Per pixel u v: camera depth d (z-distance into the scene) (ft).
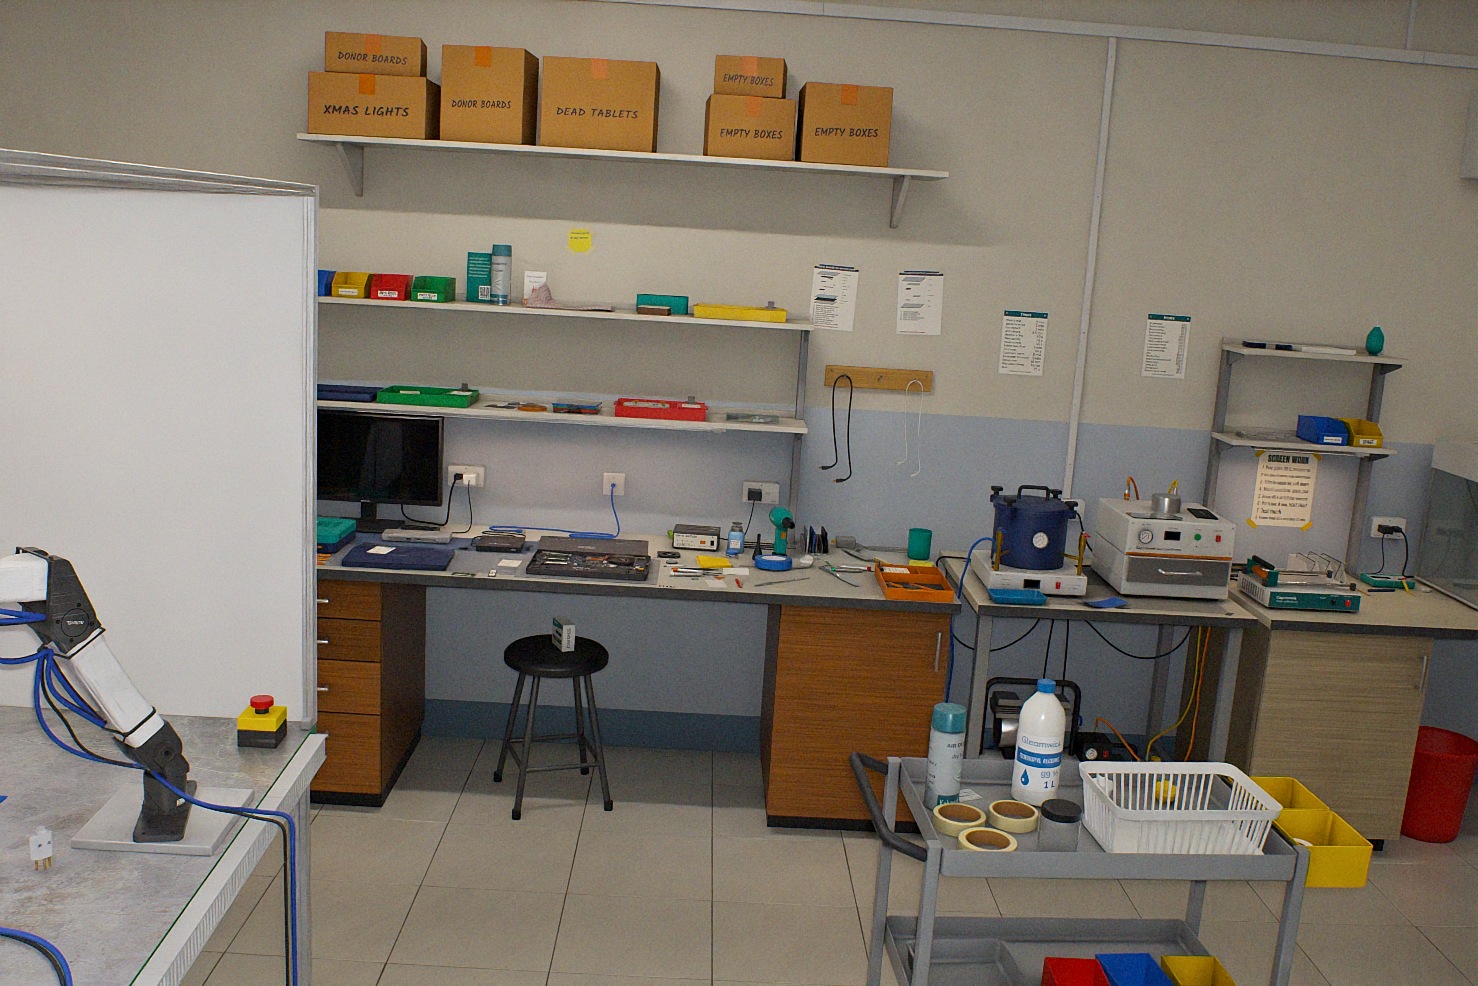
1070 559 15.084
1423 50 14.226
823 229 14.494
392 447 14.364
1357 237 14.597
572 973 10.741
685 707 15.489
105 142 14.188
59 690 7.931
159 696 7.965
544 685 15.412
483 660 15.344
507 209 14.399
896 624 13.055
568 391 14.780
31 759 7.207
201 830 6.427
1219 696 13.369
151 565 7.812
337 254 14.458
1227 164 14.428
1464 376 14.908
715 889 12.296
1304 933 12.036
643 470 14.960
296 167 14.276
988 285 14.636
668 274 14.558
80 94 14.089
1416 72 14.269
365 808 13.495
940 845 7.199
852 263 14.568
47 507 7.719
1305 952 11.695
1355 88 14.293
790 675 13.135
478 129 13.362
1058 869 7.236
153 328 7.553
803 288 14.610
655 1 13.941
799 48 14.133
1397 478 15.118
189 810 6.577
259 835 6.575
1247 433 14.726
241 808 6.591
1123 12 14.112
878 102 13.313
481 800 13.872
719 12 14.051
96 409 7.625
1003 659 15.443
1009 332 14.725
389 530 14.136
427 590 15.179
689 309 14.581
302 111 14.167
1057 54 14.184
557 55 14.106
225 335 7.580
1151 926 8.800
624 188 14.378
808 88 13.264
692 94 14.205
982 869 7.204
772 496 14.918
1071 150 14.376
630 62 13.255
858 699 13.194
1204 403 14.919
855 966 11.109
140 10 13.938
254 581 7.858
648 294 14.395
